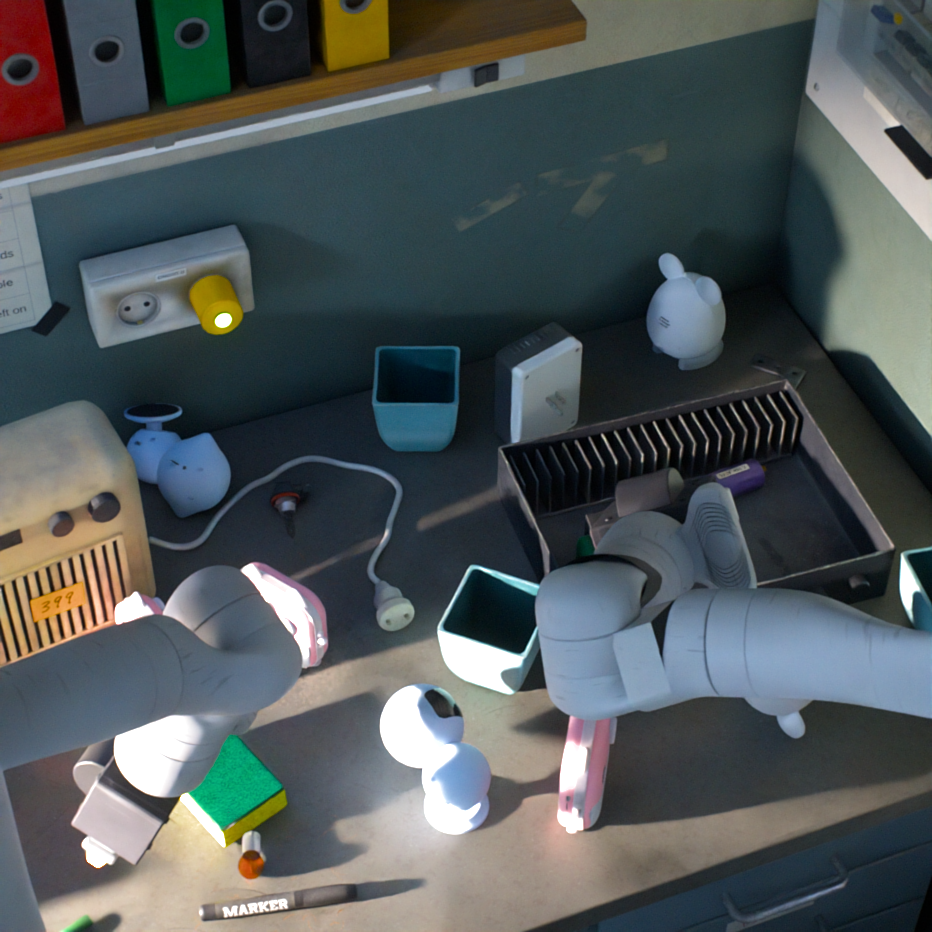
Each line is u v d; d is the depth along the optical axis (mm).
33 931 1144
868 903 2089
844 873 1964
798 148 2157
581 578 1310
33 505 1751
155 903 1729
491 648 1811
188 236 1925
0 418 2005
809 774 1828
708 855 1768
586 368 2195
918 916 2193
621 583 1314
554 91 1984
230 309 1900
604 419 2141
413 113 1936
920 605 1874
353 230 2010
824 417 2147
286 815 1792
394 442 2077
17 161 1489
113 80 1481
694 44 2011
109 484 1777
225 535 2021
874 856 2018
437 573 1990
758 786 1819
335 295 2062
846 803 1807
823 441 2030
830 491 2042
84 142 1500
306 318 2069
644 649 1296
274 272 2009
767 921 2028
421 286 2099
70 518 1763
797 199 2191
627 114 2042
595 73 1988
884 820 1824
